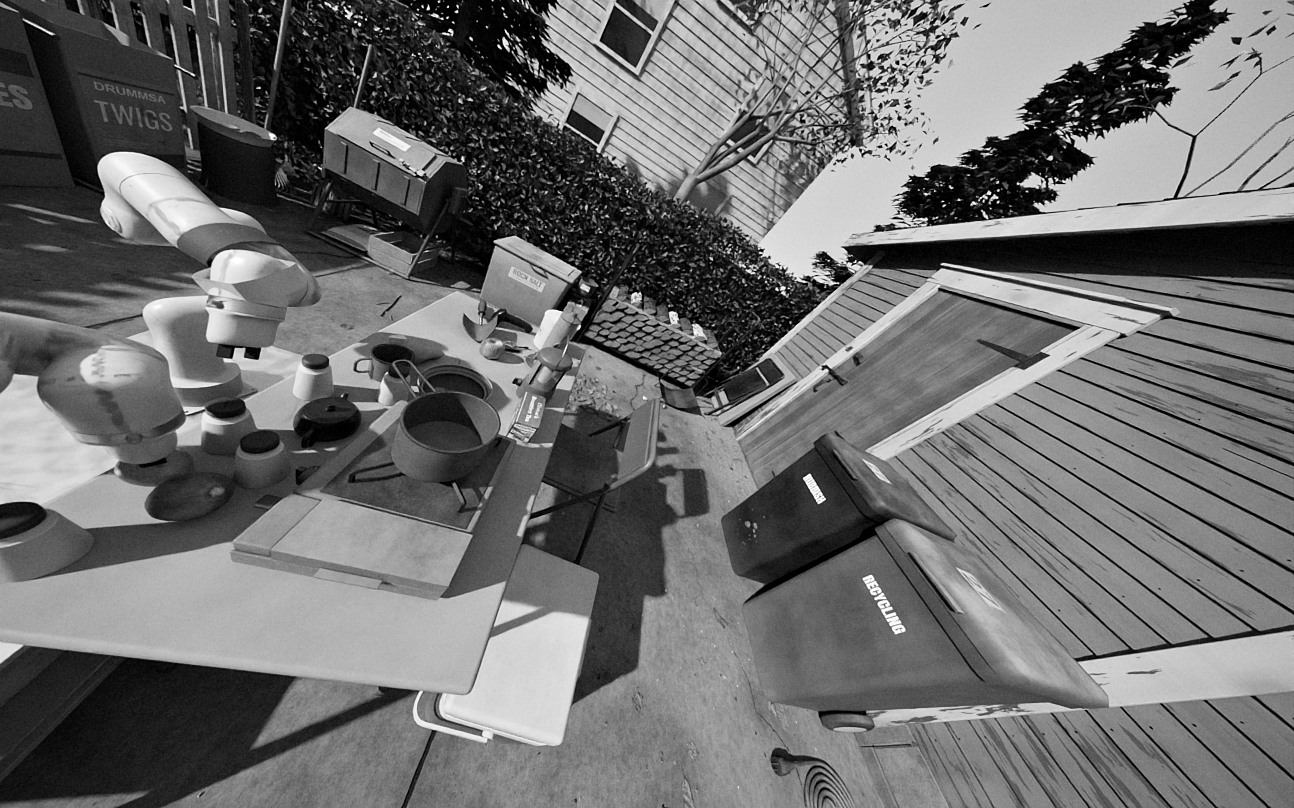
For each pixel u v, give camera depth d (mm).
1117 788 876
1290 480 895
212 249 447
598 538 1479
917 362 1965
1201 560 942
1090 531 1127
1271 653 798
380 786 715
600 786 879
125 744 617
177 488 403
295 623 408
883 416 1969
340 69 2298
